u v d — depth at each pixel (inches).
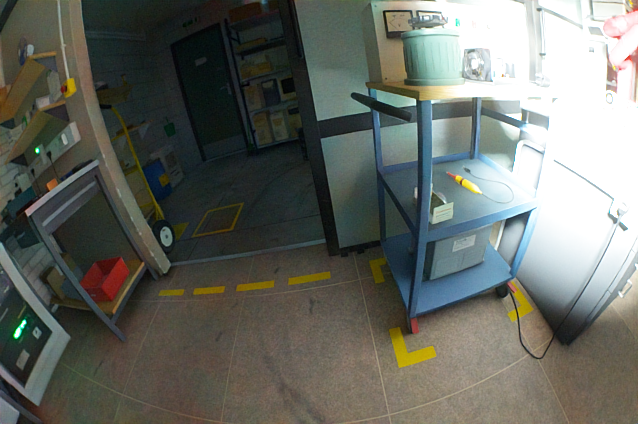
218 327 36.46
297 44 27.27
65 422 12.27
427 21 14.92
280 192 79.04
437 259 28.72
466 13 19.26
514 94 14.34
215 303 41.56
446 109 34.25
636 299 12.25
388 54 22.16
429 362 25.28
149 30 96.93
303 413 22.80
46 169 33.17
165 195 101.54
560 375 14.65
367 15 21.74
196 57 113.79
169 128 123.82
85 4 37.30
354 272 43.09
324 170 38.44
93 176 34.90
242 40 111.46
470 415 17.19
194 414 22.26
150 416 20.53
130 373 26.73
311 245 52.41
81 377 22.70
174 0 78.39
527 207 20.54
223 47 111.84
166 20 96.45
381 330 31.66
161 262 50.82
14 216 19.00
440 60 15.42
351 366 27.73
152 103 108.03
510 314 26.30
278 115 116.44
